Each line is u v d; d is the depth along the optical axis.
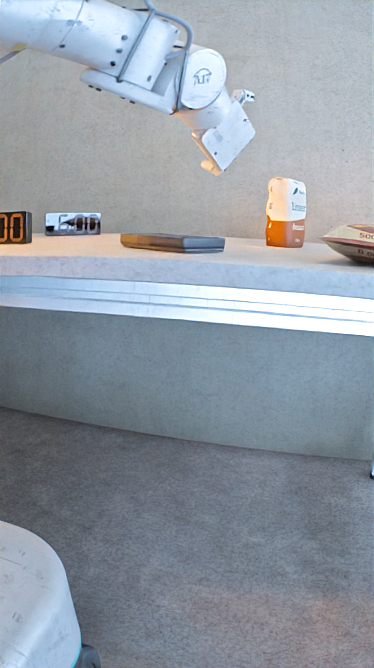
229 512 1.205
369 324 0.496
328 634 0.749
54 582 0.469
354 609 0.814
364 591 0.868
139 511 1.195
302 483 1.351
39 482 1.294
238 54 1.246
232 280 0.509
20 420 1.703
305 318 0.511
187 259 0.525
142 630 0.775
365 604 0.824
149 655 0.707
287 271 0.493
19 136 1.494
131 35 0.357
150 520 1.157
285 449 1.549
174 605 0.854
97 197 1.484
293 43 1.192
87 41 0.335
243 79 1.267
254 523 1.155
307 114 1.251
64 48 0.334
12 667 0.329
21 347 1.713
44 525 1.094
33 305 0.586
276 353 1.471
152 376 1.602
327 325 0.507
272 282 0.500
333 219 1.319
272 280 0.499
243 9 1.192
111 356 1.622
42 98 1.435
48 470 1.367
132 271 0.532
